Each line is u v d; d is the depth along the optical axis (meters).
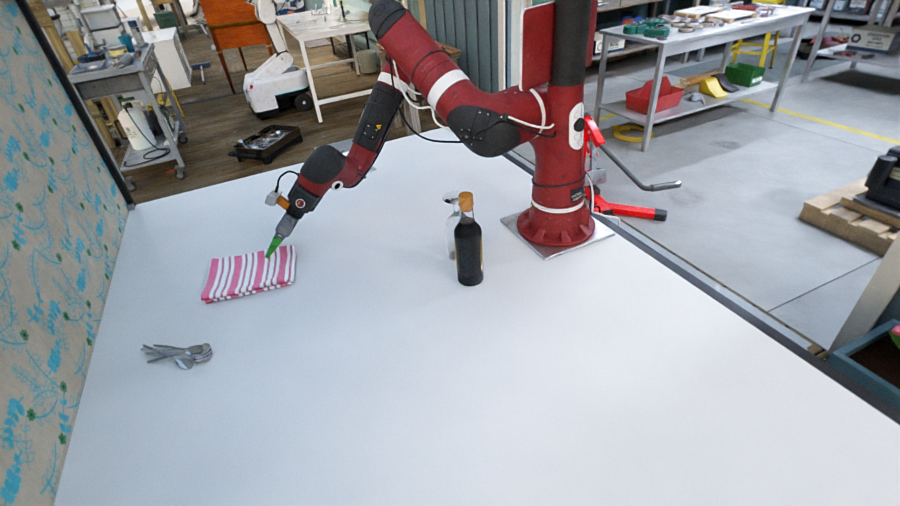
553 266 1.140
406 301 1.084
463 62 3.858
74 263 1.093
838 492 0.660
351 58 6.013
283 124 4.490
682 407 0.793
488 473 0.731
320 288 1.153
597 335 0.944
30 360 0.817
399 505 0.703
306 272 1.214
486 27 3.319
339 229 1.375
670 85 3.410
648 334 0.934
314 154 1.185
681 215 2.586
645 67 4.923
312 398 0.881
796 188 2.705
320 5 8.377
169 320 1.106
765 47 4.206
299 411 0.860
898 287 1.477
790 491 0.667
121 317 1.132
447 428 0.802
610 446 0.748
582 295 1.045
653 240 2.421
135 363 1.000
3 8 1.154
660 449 0.737
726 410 0.781
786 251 2.250
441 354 0.941
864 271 2.086
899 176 2.109
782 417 0.761
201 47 8.448
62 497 0.763
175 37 6.192
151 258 1.340
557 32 0.961
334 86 5.440
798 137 3.243
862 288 2.001
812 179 2.770
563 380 0.862
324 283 1.168
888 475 0.672
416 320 1.029
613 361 0.887
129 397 0.924
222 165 3.791
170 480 0.770
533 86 1.005
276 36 4.452
